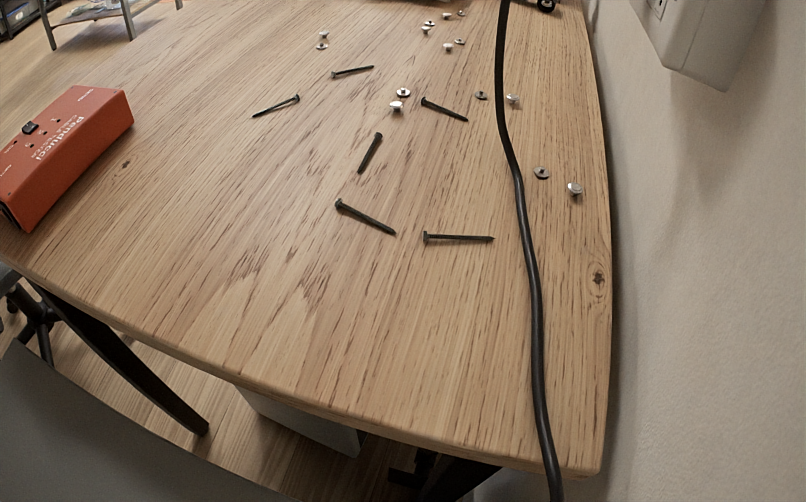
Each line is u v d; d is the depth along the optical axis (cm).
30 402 26.6
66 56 218.6
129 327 22.3
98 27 249.0
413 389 21.4
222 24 48.6
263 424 91.3
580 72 43.9
